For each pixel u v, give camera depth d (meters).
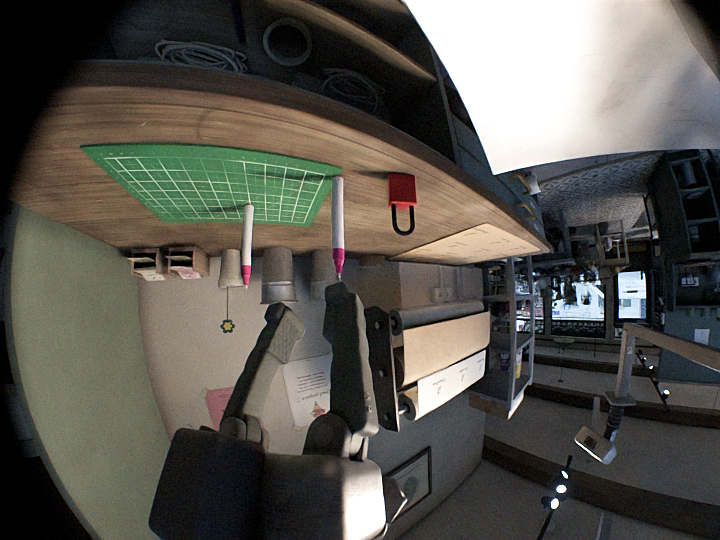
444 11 0.052
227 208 0.230
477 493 1.285
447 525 1.010
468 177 0.278
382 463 0.889
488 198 0.321
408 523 0.995
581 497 0.878
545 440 1.750
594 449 0.258
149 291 0.339
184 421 0.376
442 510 1.161
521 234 0.519
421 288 1.095
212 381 0.463
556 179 1.388
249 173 0.171
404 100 0.354
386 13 0.267
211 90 0.066
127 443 0.153
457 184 0.264
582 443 0.291
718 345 0.579
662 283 1.086
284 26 0.130
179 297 0.408
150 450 0.214
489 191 0.327
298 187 0.228
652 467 0.777
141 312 0.319
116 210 0.111
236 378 0.518
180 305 0.410
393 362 0.592
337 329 0.103
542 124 0.145
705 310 0.660
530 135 0.166
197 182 0.149
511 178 0.486
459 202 0.326
